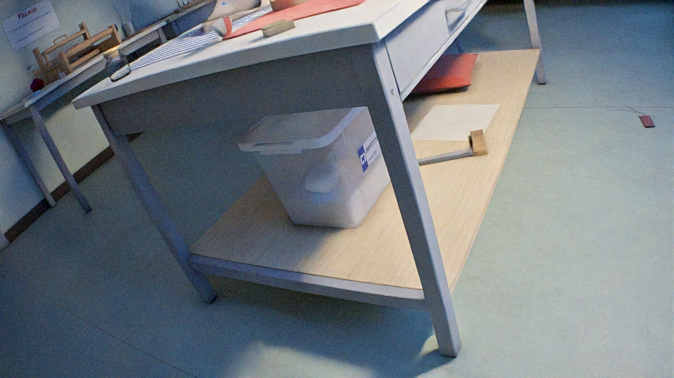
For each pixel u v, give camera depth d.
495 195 1.447
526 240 1.232
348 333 1.164
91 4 2.984
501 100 1.583
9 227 2.560
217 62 0.751
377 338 1.121
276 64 0.747
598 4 2.873
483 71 1.859
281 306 1.328
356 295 1.036
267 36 0.721
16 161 2.598
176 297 1.516
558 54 2.264
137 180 1.197
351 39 0.612
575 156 1.474
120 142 1.145
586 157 1.448
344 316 1.220
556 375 0.860
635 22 2.388
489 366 0.944
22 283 1.998
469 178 1.247
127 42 2.596
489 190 1.173
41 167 2.768
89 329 1.500
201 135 2.888
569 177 1.393
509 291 1.104
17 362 1.441
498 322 1.037
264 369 1.139
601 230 1.154
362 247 1.146
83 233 2.242
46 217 2.688
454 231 1.085
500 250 1.236
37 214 2.738
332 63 0.696
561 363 0.879
